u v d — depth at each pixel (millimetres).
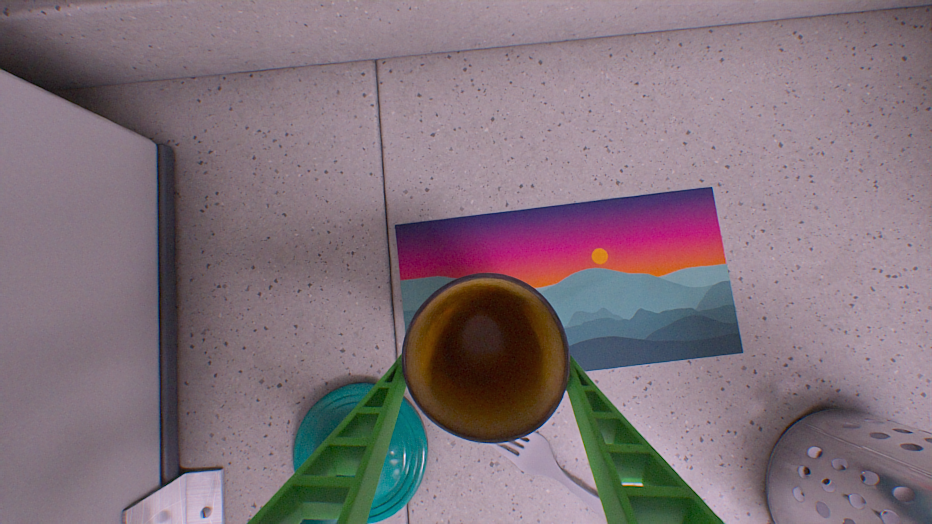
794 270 255
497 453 247
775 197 260
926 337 250
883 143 263
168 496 231
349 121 271
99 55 243
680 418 247
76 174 197
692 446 245
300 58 264
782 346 250
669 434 246
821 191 260
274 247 263
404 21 238
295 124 271
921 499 166
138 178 234
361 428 143
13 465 160
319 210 265
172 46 241
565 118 268
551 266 257
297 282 260
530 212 261
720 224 259
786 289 254
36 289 174
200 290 261
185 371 255
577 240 259
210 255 263
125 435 210
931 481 169
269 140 270
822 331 251
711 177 263
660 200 261
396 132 269
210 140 271
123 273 218
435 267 259
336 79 274
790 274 255
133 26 222
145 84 276
